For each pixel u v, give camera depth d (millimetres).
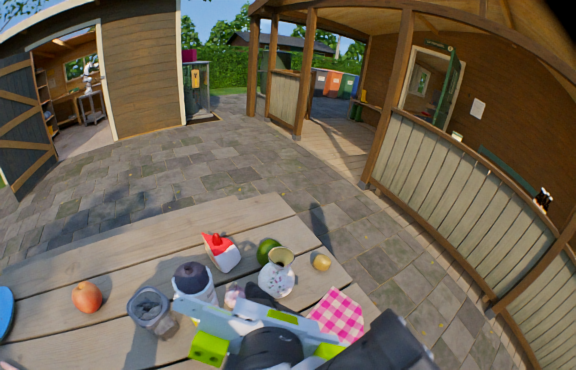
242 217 721
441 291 1334
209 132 3210
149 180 2188
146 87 2702
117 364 361
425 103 5220
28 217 1670
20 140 1685
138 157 2584
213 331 182
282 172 2395
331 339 189
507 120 1566
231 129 3323
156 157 2576
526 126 1275
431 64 3915
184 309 203
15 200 1887
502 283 991
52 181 2199
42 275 480
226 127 3390
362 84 3888
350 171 2548
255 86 3486
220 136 3090
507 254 944
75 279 496
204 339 174
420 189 1634
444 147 1294
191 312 203
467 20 559
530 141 1295
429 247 1680
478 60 1542
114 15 1666
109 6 1518
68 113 4062
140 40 2148
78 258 549
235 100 4938
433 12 756
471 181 1157
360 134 3705
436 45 2056
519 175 1641
